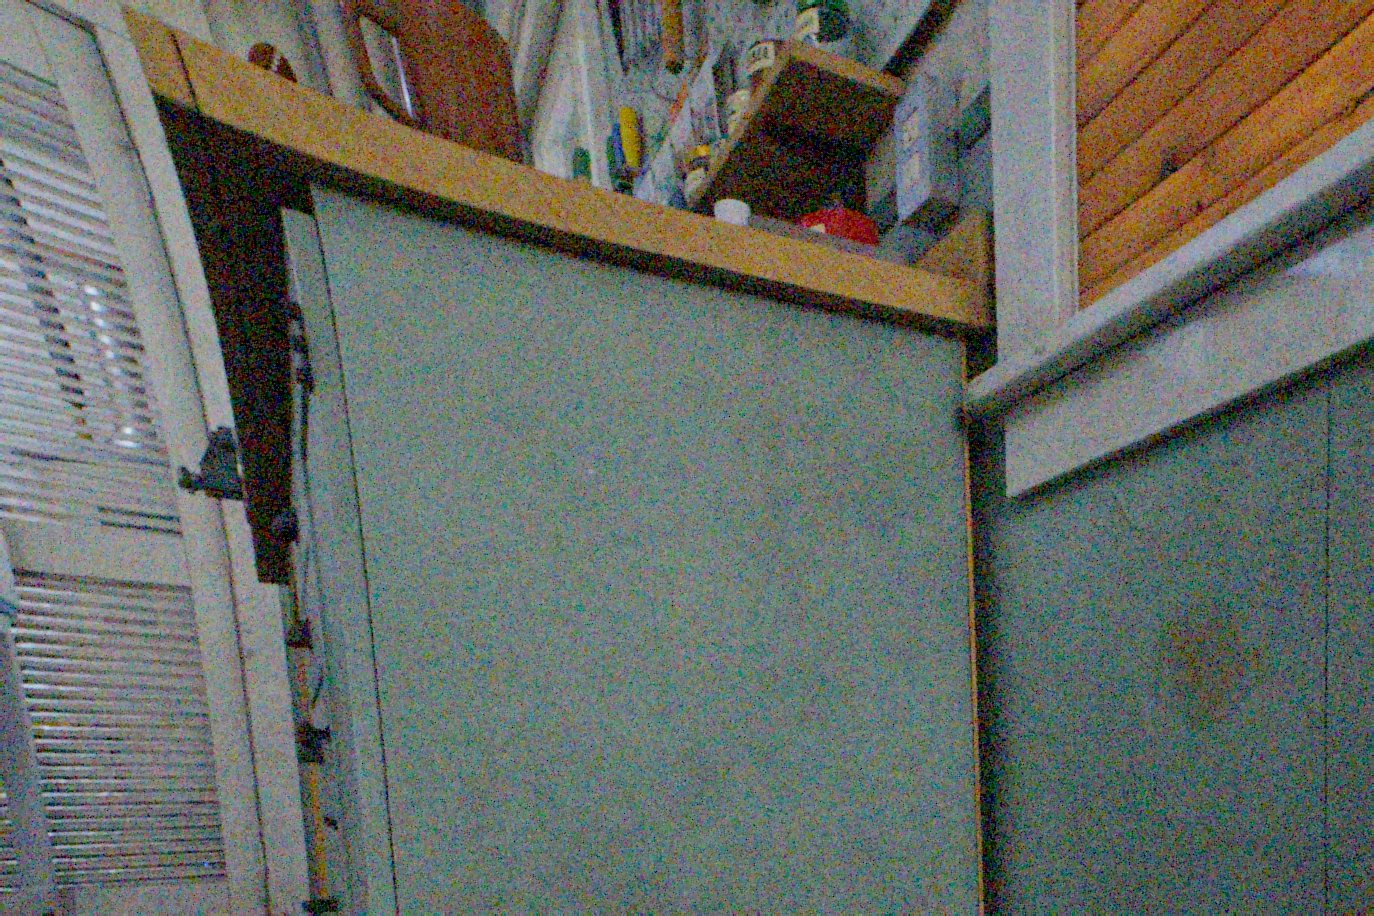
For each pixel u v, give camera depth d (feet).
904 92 4.102
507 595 3.087
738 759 3.449
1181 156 2.963
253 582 9.366
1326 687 2.672
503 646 3.089
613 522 3.218
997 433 3.777
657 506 3.279
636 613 3.265
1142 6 3.064
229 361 3.952
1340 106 2.546
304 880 9.662
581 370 3.152
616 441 3.210
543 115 9.586
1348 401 2.561
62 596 8.909
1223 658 2.948
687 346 3.298
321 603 4.087
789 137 4.282
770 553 3.463
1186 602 3.052
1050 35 3.287
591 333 3.161
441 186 2.877
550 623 3.147
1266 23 2.718
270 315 3.580
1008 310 3.557
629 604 3.254
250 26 9.589
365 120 2.801
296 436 4.032
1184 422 2.947
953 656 3.823
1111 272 3.233
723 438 3.368
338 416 2.875
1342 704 2.631
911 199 3.898
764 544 3.452
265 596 9.410
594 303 3.161
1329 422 2.616
